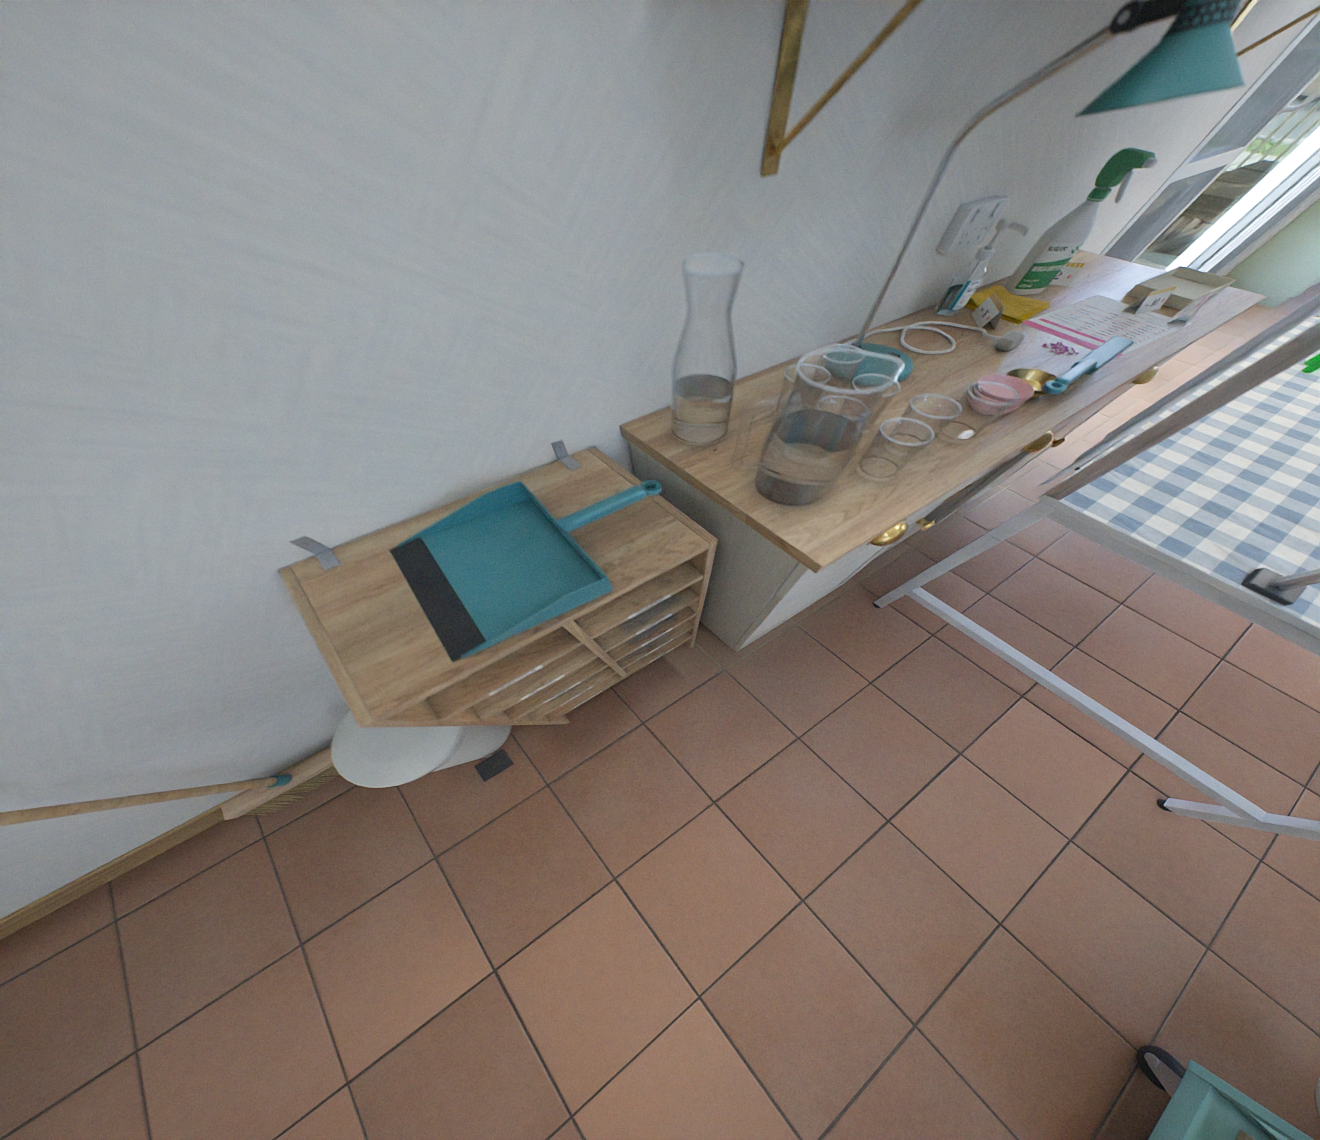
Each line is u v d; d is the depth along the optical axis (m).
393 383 0.413
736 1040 0.829
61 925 0.928
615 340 0.516
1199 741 1.152
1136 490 0.732
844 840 1.020
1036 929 0.925
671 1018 0.846
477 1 0.255
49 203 0.233
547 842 1.017
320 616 0.479
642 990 0.869
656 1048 0.822
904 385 0.709
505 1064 0.810
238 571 0.492
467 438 0.515
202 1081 0.797
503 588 0.496
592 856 1.001
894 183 0.554
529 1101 0.783
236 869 0.986
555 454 0.626
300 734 0.914
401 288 0.353
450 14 0.254
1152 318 0.847
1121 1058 0.815
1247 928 0.926
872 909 0.945
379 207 0.306
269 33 0.227
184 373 0.322
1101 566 1.493
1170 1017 0.848
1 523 0.336
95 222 0.246
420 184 0.308
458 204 0.329
